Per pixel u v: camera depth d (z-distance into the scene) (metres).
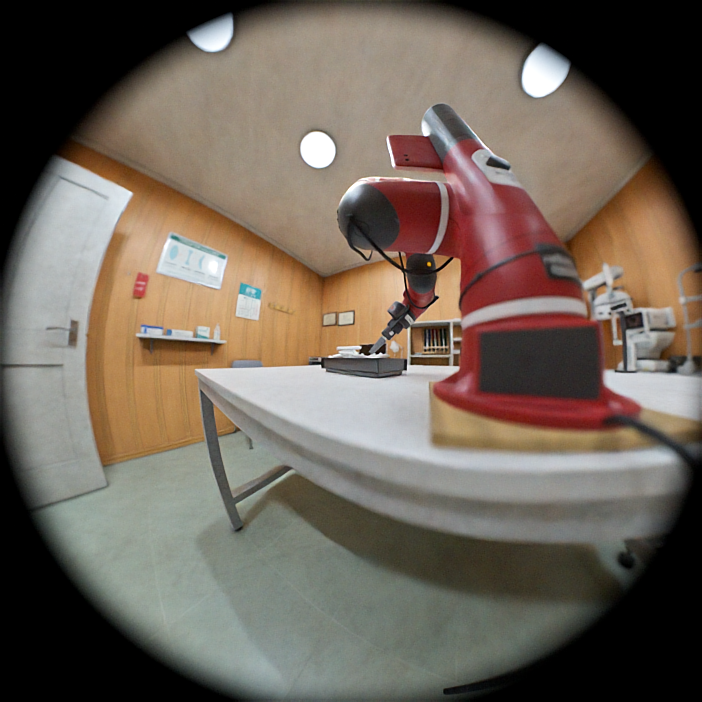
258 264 1.604
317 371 0.585
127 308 0.537
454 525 0.060
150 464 0.535
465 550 0.331
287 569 0.298
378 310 2.258
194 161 0.472
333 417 0.127
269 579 0.245
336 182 0.983
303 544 0.419
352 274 2.502
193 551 0.234
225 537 0.351
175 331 0.829
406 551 0.389
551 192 0.519
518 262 0.080
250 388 0.217
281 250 1.890
